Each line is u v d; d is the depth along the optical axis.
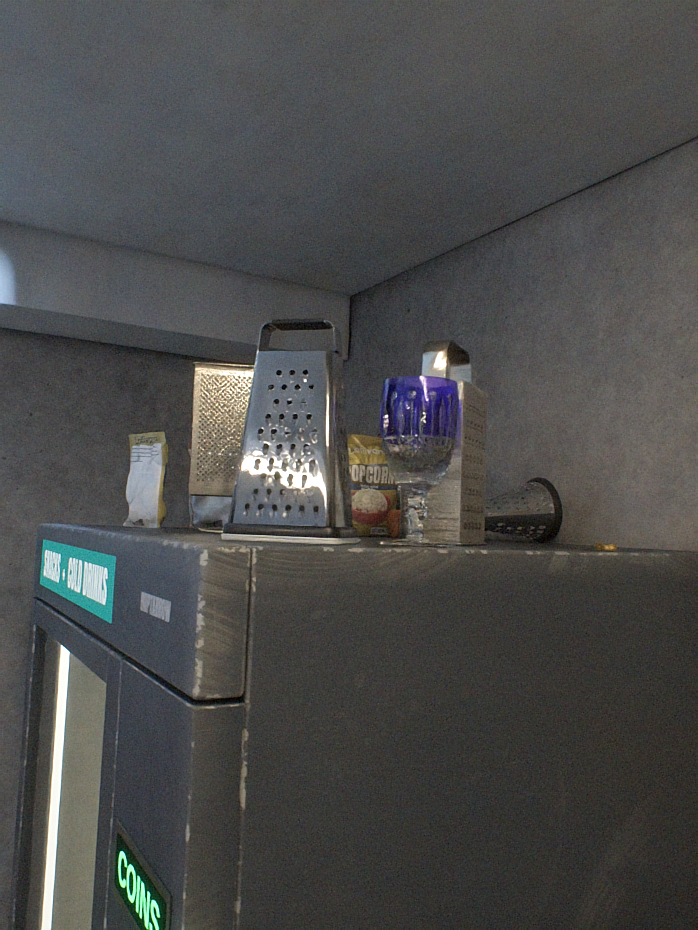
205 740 0.609
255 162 1.300
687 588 0.935
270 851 0.633
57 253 1.660
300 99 1.100
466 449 0.907
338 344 0.817
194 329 1.814
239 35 0.959
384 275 1.867
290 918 0.639
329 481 0.769
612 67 0.996
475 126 1.156
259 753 0.633
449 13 0.903
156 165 1.325
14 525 1.812
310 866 0.652
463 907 0.734
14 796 1.782
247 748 0.628
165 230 1.626
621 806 0.855
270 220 1.550
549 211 1.434
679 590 0.927
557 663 0.815
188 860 0.597
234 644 0.626
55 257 1.658
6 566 1.799
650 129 1.145
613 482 1.257
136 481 1.304
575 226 1.374
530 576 0.801
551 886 0.794
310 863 0.652
